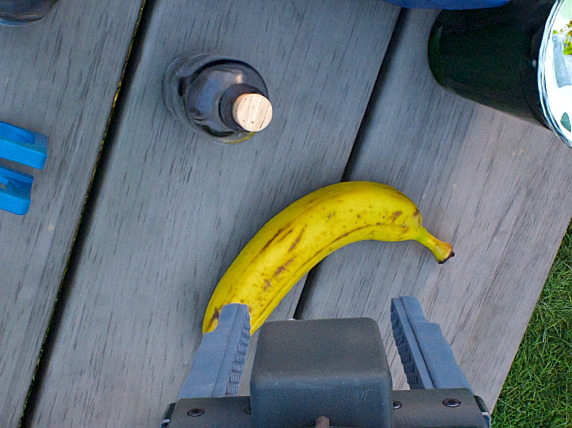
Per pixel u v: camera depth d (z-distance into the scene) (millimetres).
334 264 428
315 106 393
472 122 438
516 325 917
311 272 435
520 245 881
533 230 882
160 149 366
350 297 439
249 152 386
